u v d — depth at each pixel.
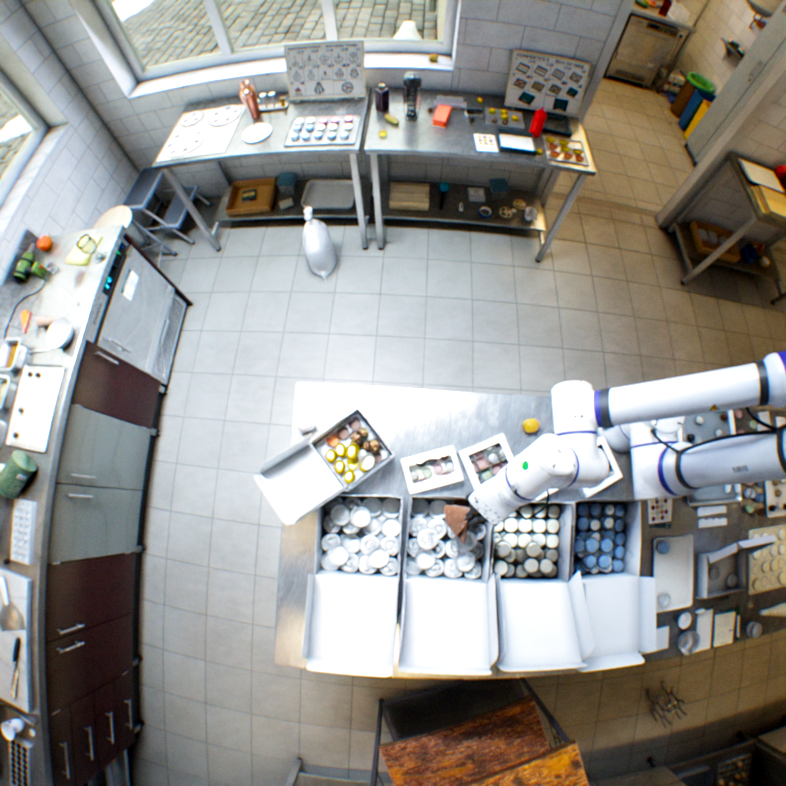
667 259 2.554
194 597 1.925
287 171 2.489
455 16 1.496
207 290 2.470
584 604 0.911
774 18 1.502
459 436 1.286
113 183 2.116
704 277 2.519
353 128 1.709
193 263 2.537
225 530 2.040
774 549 1.122
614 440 1.224
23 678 0.960
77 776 1.031
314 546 1.188
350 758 1.663
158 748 1.622
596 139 2.930
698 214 2.402
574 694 1.755
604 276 2.494
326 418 1.304
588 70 1.523
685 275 2.517
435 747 1.303
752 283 2.523
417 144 1.671
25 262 1.463
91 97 1.648
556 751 0.964
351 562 1.131
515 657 0.875
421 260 2.513
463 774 1.258
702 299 2.461
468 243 2.554
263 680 1.797
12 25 0.993
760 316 2.434
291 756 1.658
